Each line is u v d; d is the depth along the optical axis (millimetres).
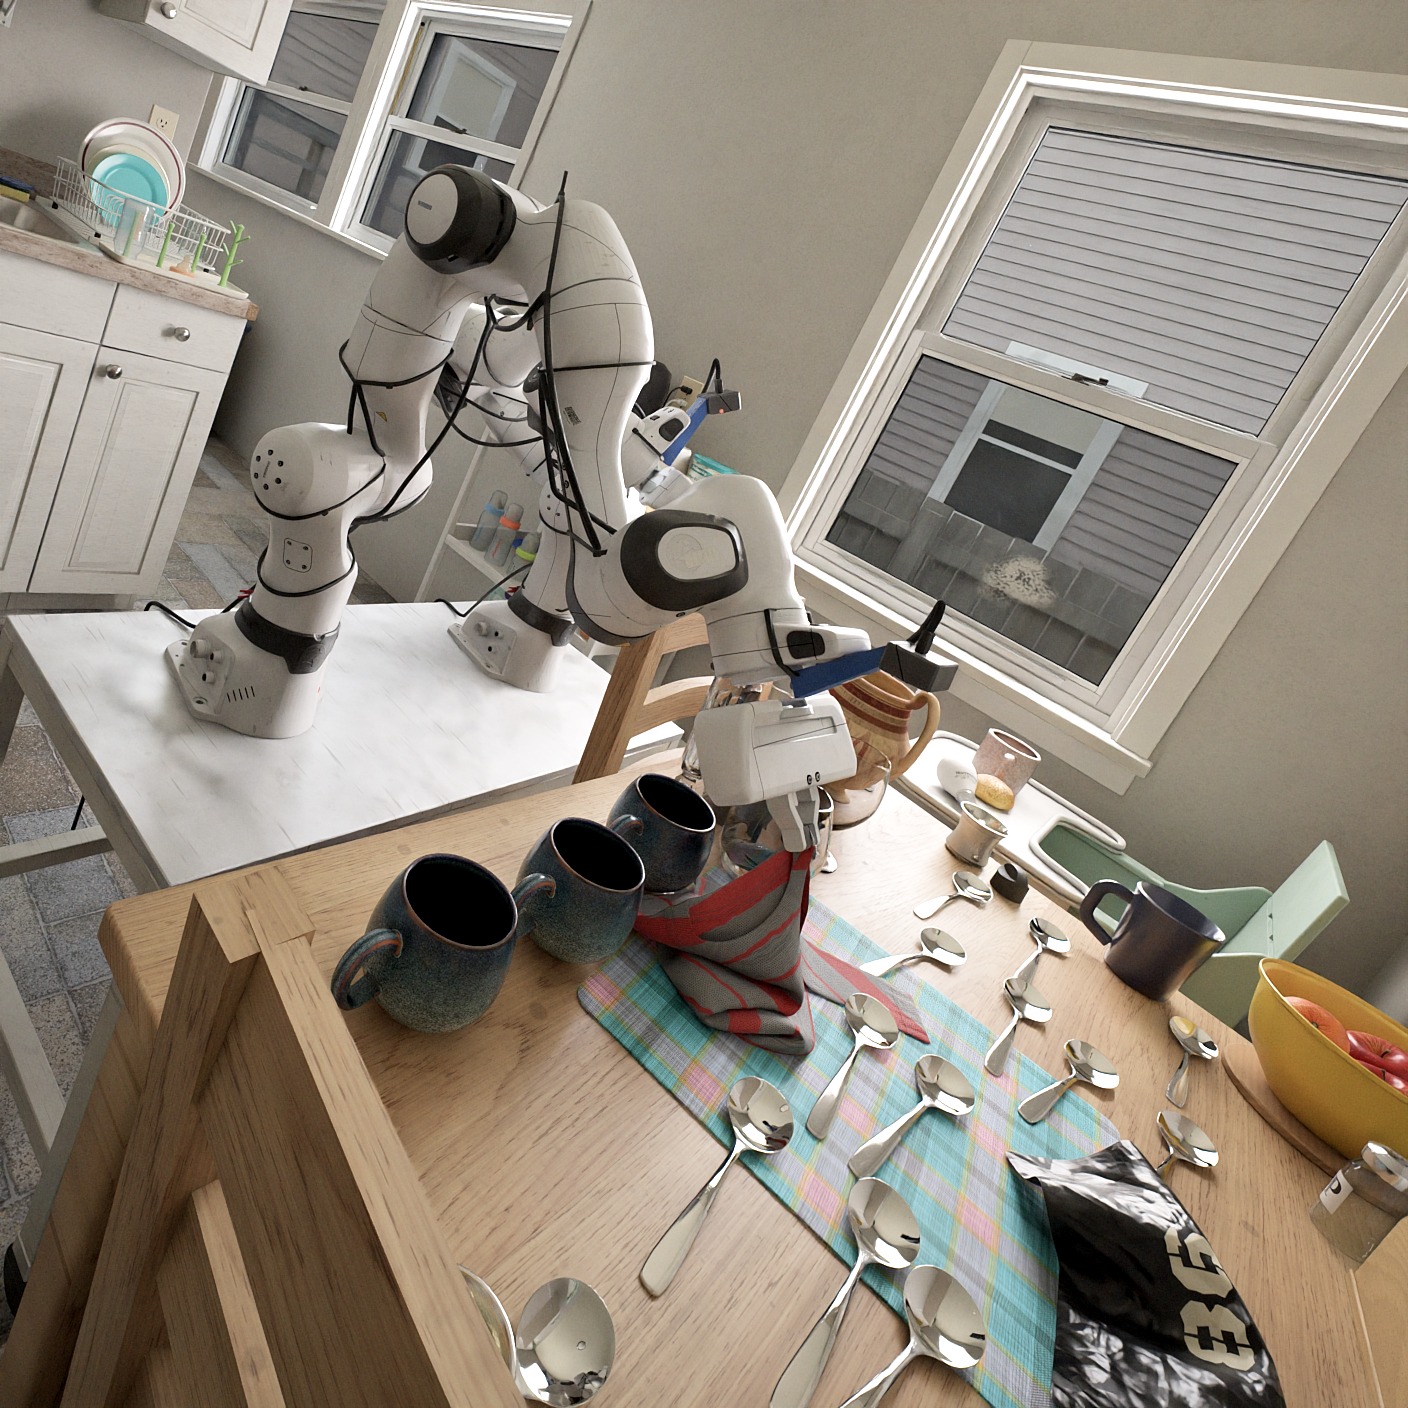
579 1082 542
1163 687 1565
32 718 1734
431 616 1551
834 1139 581
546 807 820
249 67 2043
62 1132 845
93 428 1897
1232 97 1600
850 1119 603
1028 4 1854
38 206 2031
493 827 756
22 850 1185
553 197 2737
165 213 2187
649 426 1031
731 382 2239
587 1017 595
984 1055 734
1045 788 1577
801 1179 540
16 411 1776
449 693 1305
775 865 691
